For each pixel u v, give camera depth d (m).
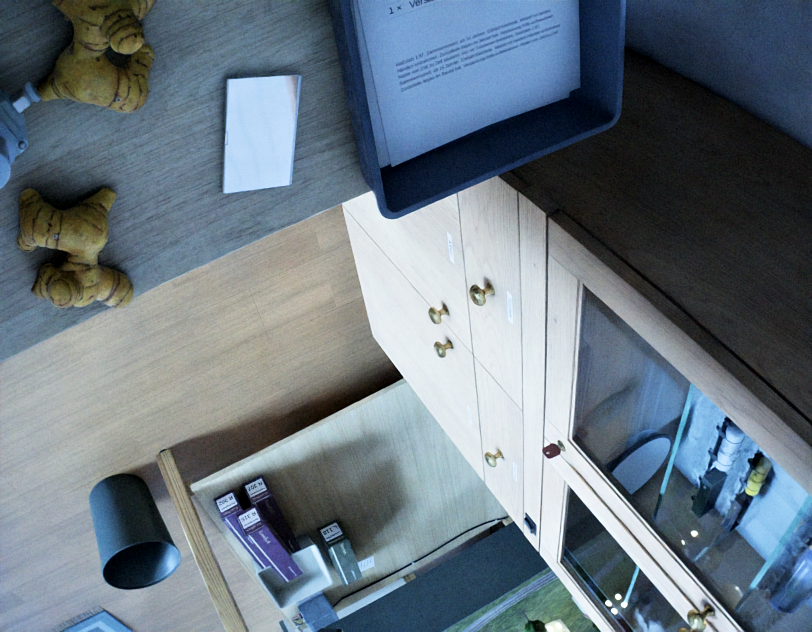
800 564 0.840
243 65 0.502
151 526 1.737
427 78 0.583
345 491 2.131
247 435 2.029
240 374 1.875
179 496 1.765
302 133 0.564
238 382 1.888
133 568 1.812
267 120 0.533
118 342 1.608
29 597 1.945
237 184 0.553
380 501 2.267
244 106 0.516
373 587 2.625
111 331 1.580
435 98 0.600
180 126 0.505
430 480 2.344
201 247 0.578
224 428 1.963
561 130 0.653
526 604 1.612
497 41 0.595
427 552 2.666
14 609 1.940
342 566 2.231
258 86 0.512
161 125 0.496
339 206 1.720
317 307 1.878
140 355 1.664
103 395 1.672
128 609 2.235
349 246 1.811
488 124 0.647
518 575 1.499
